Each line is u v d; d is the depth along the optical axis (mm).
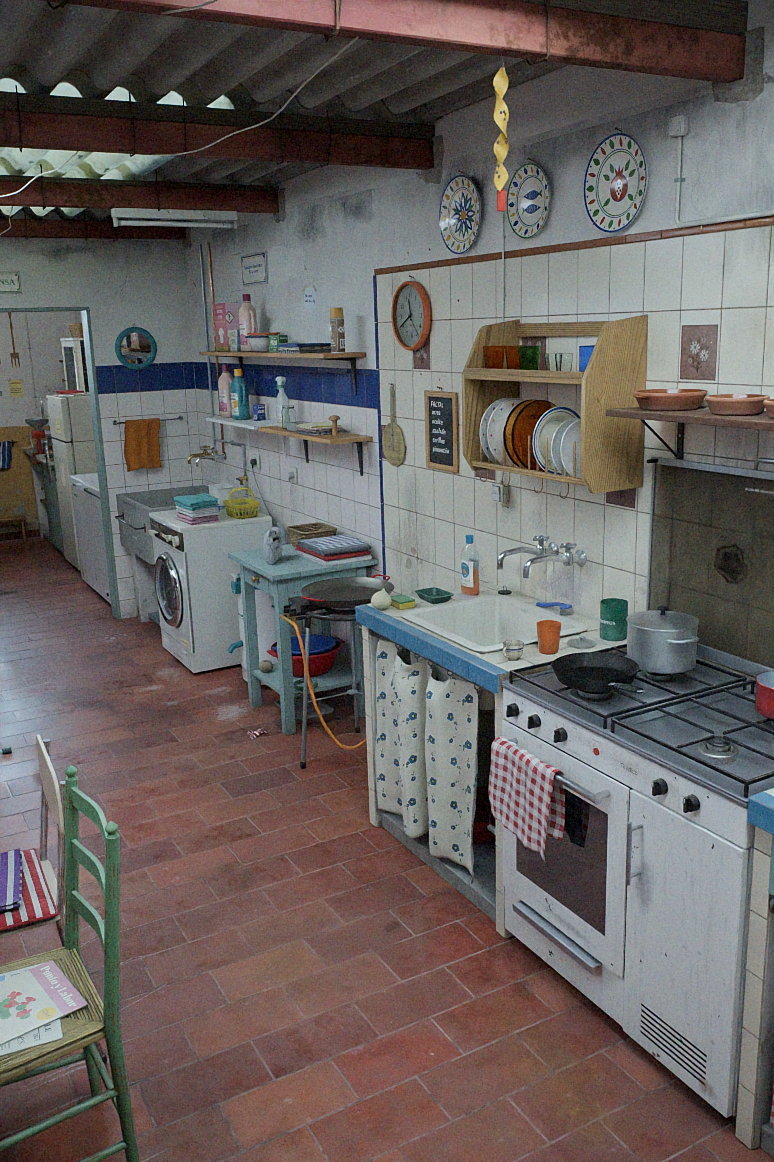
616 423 3008
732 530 2828
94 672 5733
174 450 6736
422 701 3444
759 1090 2270
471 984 2918
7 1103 2520
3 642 6356
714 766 2227
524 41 2228
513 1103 2470
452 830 3380
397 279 4224
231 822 3928
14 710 5187
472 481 3949
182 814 4006
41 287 6127
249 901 3380
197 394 6706
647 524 3122
